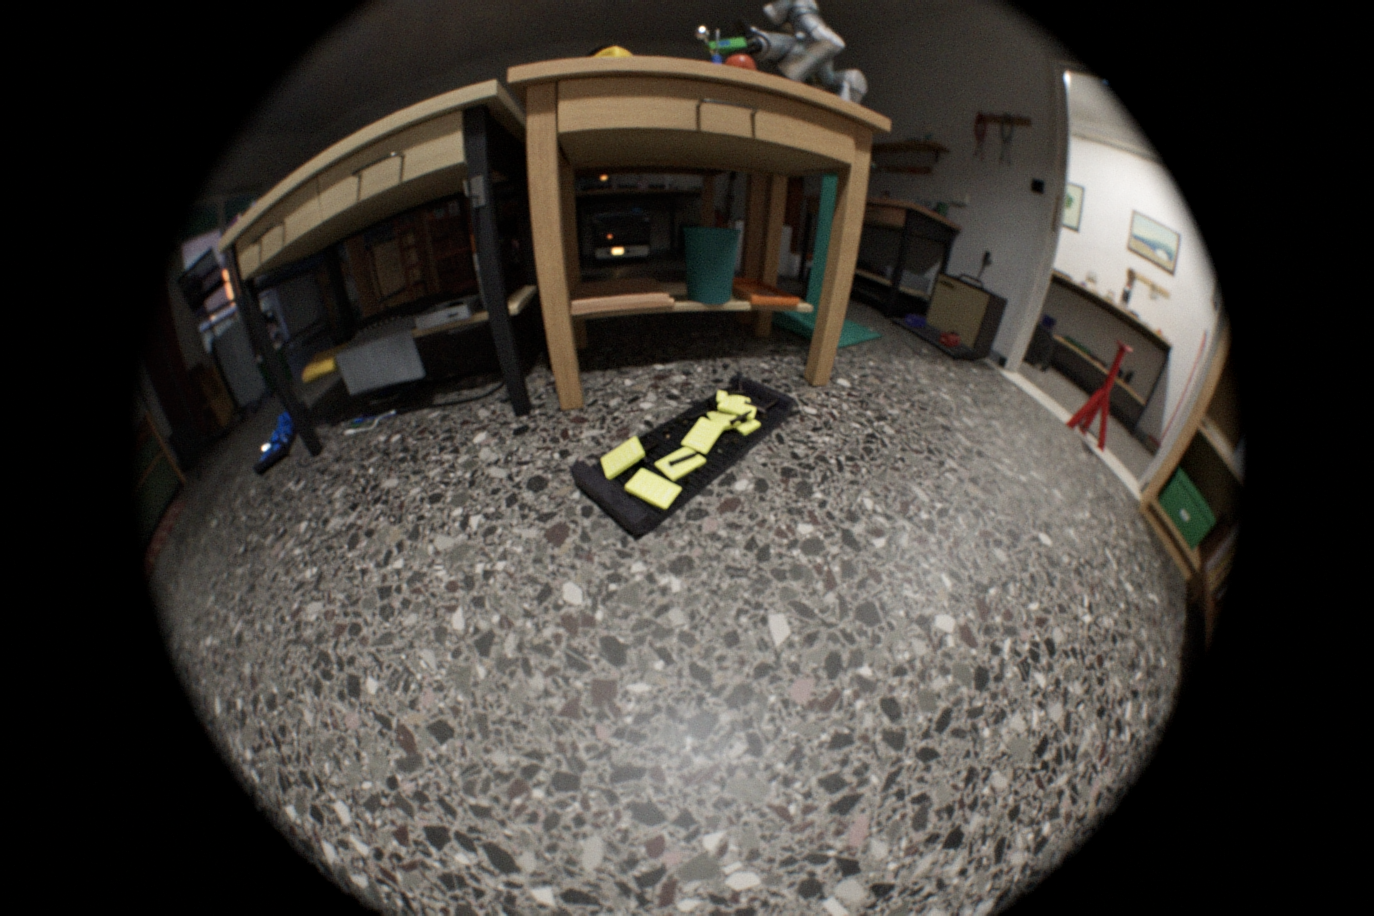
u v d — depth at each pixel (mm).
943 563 434
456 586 391
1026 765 139
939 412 828
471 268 2410
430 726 228
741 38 371
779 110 401
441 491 534
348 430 690
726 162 682
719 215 2818
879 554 460
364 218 417
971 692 261
